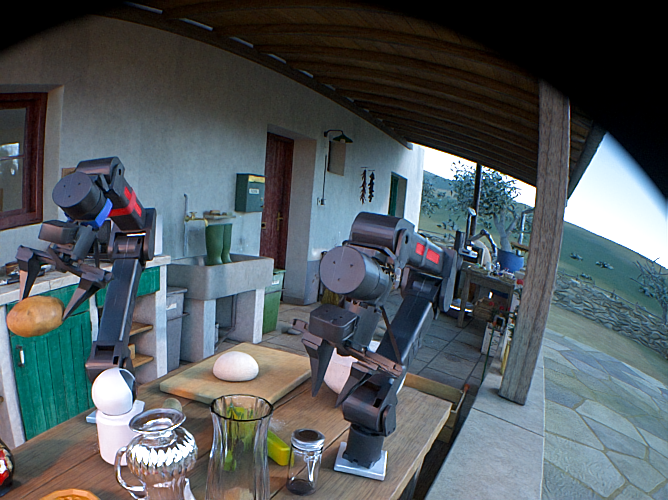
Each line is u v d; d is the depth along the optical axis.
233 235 3.587
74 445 0.806
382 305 0.563
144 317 2.531
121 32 1.608
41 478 0.719
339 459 0.784
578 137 1.939
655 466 2.688
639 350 8.056
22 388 1.903
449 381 3.434
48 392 2.052
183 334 3.234
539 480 1.113
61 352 2.021
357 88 3.134
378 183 5.557
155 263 2.252
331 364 0.938
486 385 1.677
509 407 1.516
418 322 0.699
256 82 2.777
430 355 3.953
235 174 3.225
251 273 3.208
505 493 1.048
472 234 6.334
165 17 1.673
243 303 3.568
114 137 2.156
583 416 3.273
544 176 1.033
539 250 1.208
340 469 0.772
